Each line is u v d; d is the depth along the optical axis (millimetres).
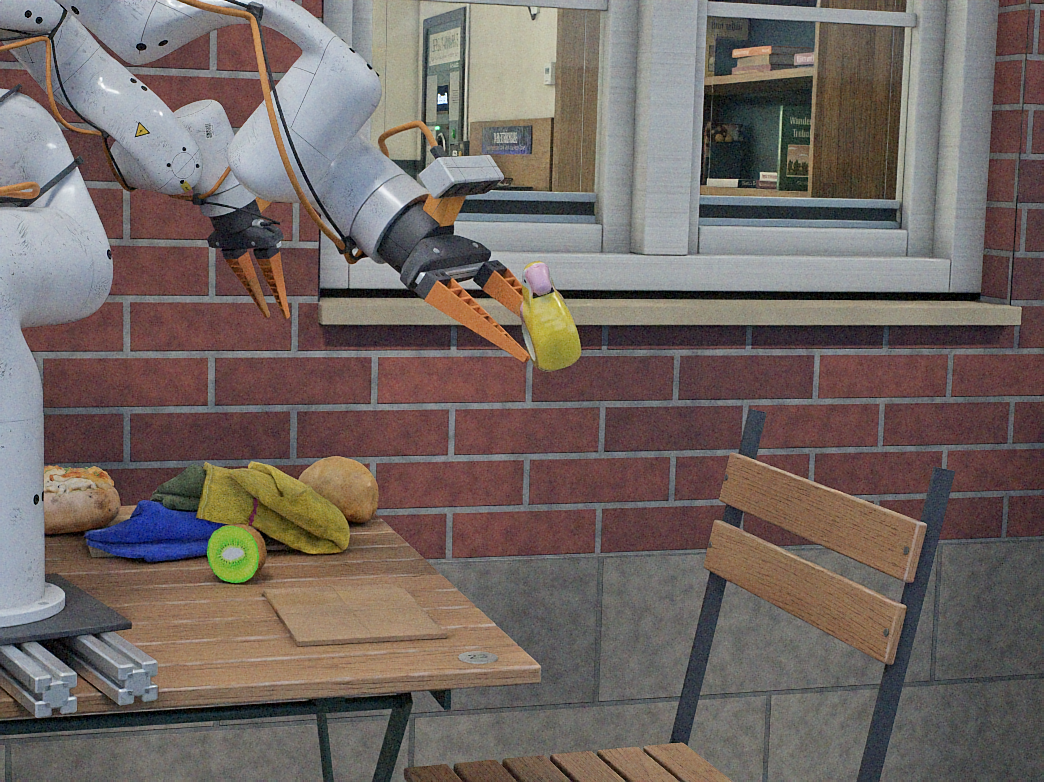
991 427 3004
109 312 2564
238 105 2576
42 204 1398
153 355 2590
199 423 2622
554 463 2789
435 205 1449
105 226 2546
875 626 1698
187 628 1464
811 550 2935
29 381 1328
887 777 3035
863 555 1742
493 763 1955
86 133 2005
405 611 1521
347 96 1398
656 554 2857
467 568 2769
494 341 1403
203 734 2684
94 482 1798
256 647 1413
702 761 1981
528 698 2827
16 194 1355
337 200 1463
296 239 2626
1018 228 2967
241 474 1759
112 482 1813
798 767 2983
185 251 2583
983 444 3004
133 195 2551
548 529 2801
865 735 3012
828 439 2920
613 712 2873
